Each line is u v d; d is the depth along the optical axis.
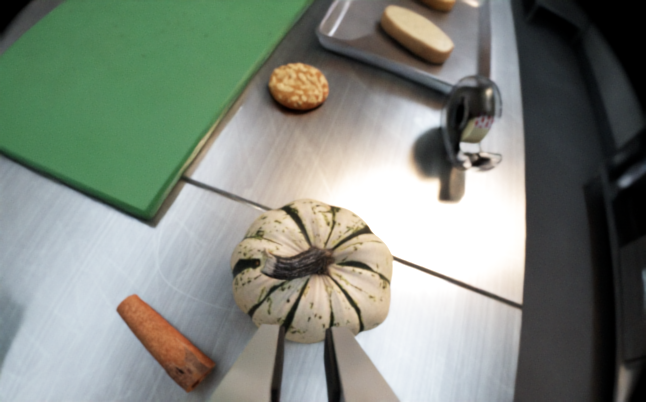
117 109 0.283
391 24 0.386
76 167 0.253
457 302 0.263
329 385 0.091
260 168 0.292
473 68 0.400
